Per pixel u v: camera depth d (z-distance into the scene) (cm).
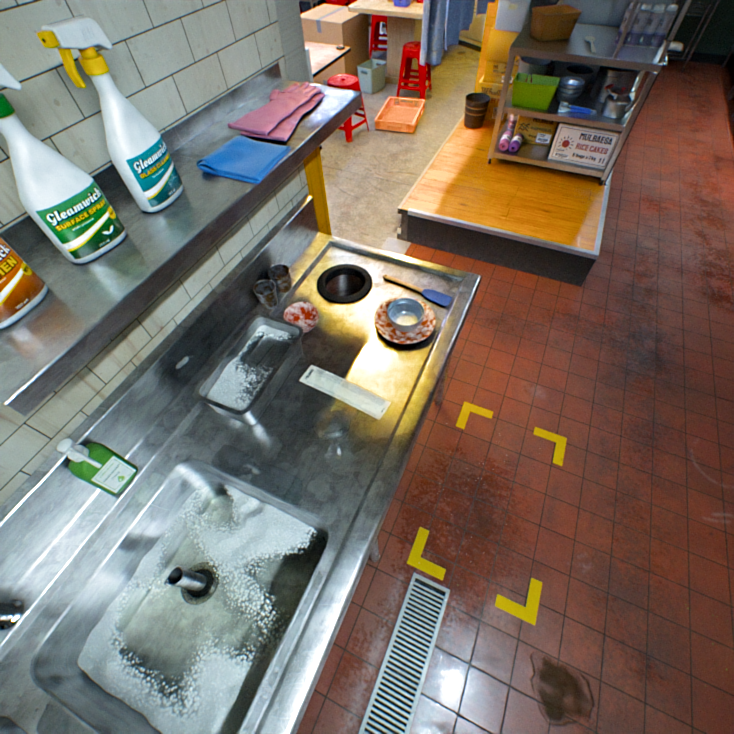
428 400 107.1
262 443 102.6
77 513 90.7
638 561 160.7
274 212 127.5
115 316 58.5
